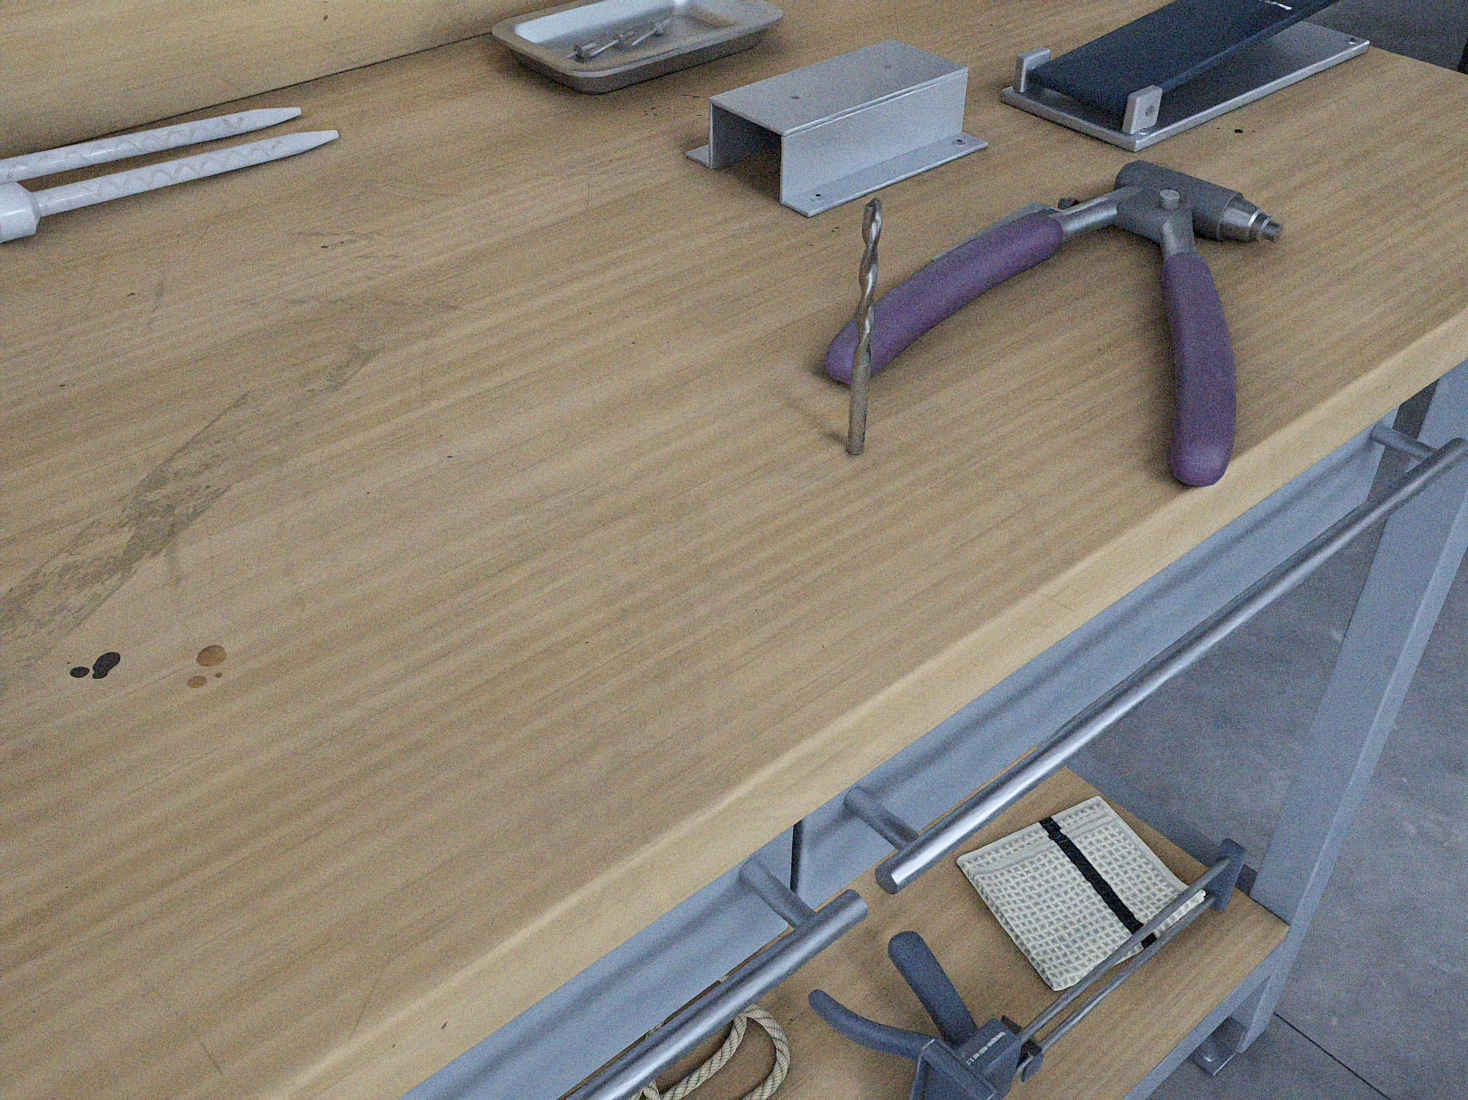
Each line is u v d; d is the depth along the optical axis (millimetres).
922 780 608
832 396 615
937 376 628
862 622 503
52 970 390
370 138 820
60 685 475
